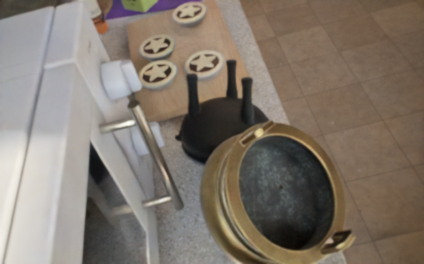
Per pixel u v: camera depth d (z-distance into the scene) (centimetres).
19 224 25.8
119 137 45.6
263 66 72.2
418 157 159.6
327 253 41.6
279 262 39.9
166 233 53.9
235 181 40.9
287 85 201.4
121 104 50.4
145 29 84.9
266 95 67.2
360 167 162.0
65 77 35.5
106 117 42.6
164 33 82.4
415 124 170.2
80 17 42.4
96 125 38.5
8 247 24.8
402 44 203.9
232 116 53.8
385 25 216.3
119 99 50.0
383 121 174.7
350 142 171.0
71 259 26.4
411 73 189.7
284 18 239.2
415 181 153.1
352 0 237.2
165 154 63.2
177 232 53.7
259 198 49.8
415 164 157.8
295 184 52.0
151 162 59.8
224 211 41.8
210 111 54.9
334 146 171.3
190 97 54.3
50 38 40.6
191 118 55.5
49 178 27.9
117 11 95.4
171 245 52.6
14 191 27.9
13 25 43.5
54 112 32.6
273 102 65.8
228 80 58.4
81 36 40.9
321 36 221.2
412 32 208.3
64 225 26.6
